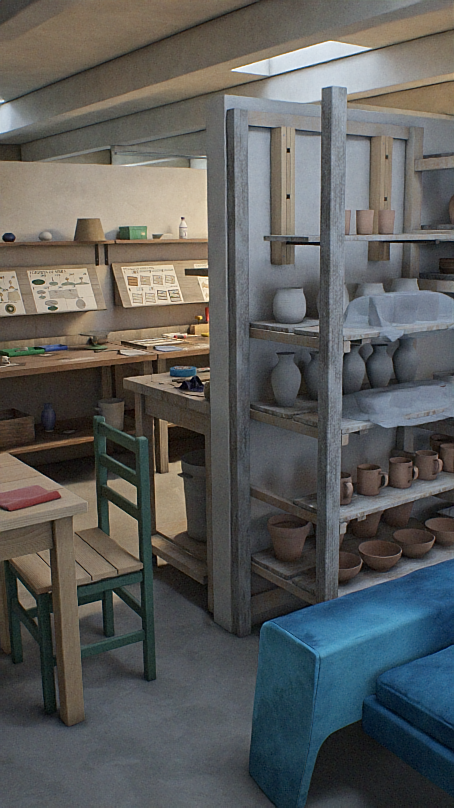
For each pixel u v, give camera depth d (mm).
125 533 4108
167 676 2769
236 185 2682
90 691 2682
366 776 2240
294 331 2627
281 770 2105
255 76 4992
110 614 3028
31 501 2326
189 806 2130
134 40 4017
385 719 2044
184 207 5683
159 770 2278
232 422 2875
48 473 5161
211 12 3523
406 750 1985
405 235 2816
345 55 4418
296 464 3120
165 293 5553
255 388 2936
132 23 3689
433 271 3408
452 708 1912
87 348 5100
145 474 2587
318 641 2059
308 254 2981
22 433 4746
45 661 2511
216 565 3084
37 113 5372
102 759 2328
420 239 2865
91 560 2664
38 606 2477
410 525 3303
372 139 3057
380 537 3179
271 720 2160
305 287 2999
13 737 2435
